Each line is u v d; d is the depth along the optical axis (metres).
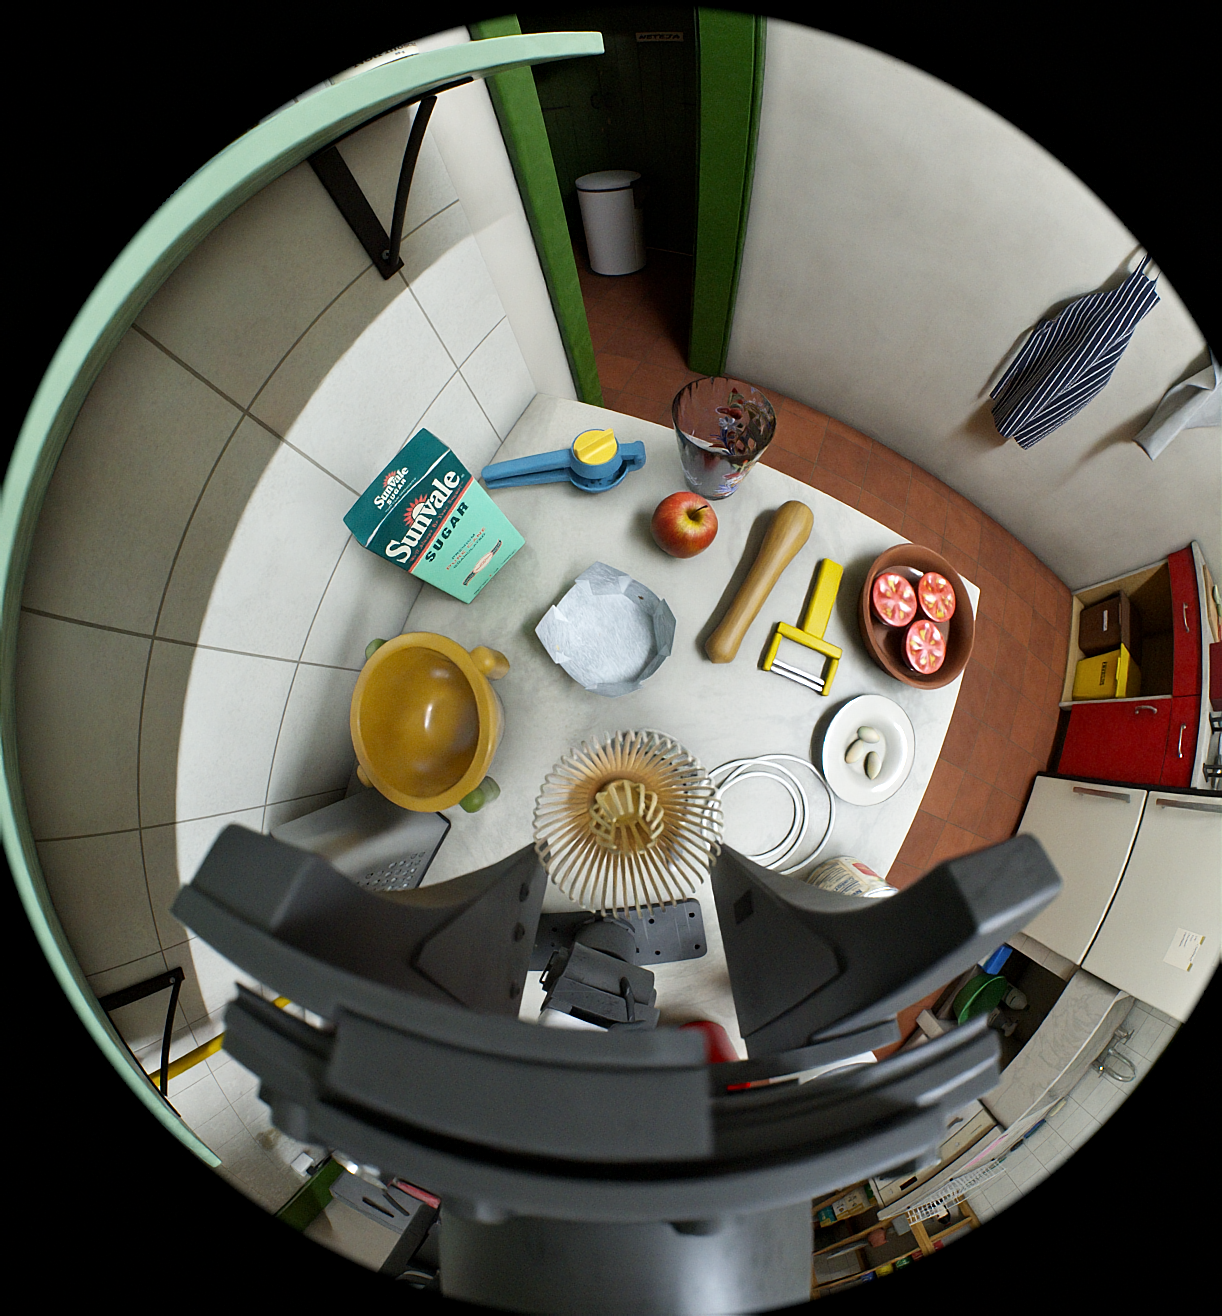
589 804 0.164
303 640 0.271
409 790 0.298
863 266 0.627
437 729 0.369
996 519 1.222
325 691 0.318
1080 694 1.051
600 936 0.315
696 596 0.388
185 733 0.164
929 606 0.342
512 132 0.109
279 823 0.286
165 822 0.142
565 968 0.233
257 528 0.186
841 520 0.387
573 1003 0.209
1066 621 1.163
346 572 0.293
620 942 0.314
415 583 0.398
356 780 0.392
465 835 0.379
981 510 1.243
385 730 0.327
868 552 0.382
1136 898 0.337
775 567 0.354
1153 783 0.470
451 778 0.332
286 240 0.072
